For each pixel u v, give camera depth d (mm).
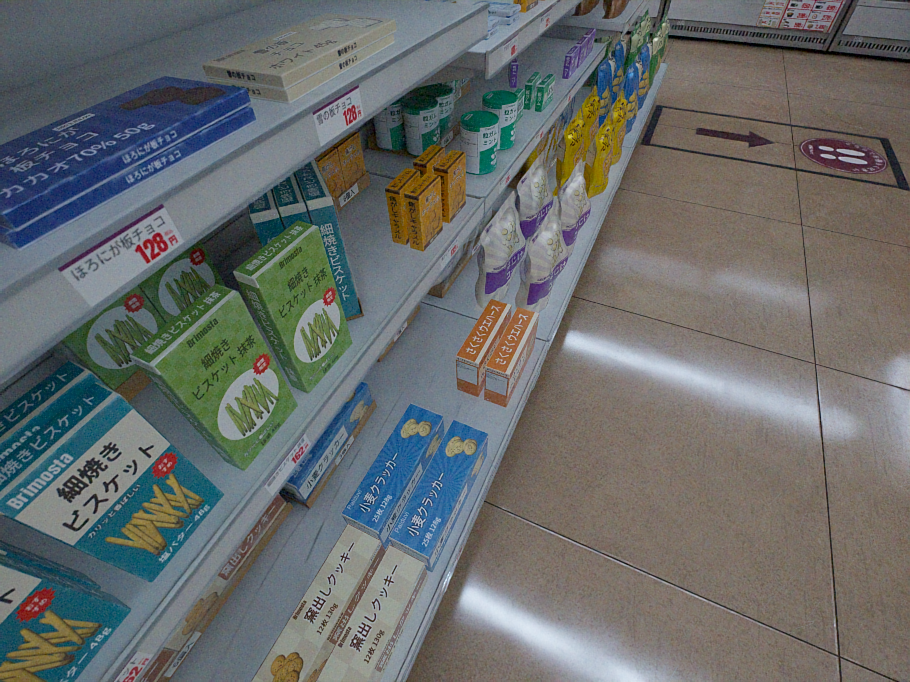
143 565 318
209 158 259
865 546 722
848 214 1366
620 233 1331
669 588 692
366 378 804
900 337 1023
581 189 929
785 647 635
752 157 1630
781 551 722
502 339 731
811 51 2454
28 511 233
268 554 604
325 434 647
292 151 300
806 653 629
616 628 659
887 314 1074
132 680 310
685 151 1673
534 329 772
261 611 558
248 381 360
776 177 1528
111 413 261
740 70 2265
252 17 487
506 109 742
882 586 682
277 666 461
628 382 962
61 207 209
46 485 238
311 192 407
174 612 330
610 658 634
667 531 751
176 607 331
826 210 1384
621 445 862
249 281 336
